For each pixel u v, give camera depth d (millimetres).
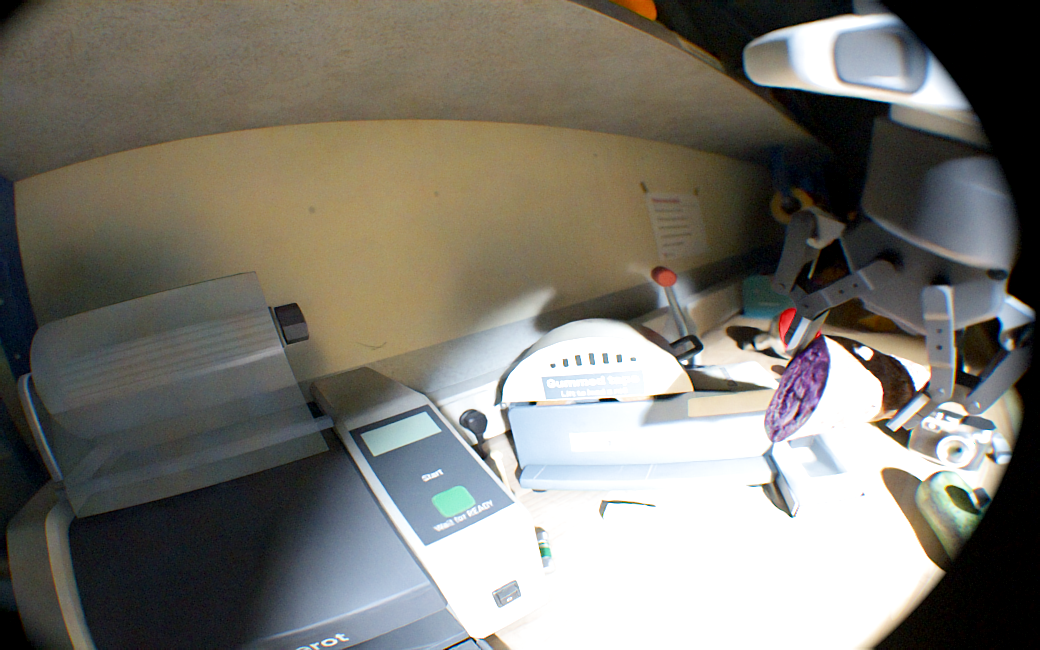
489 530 183
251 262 435
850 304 725
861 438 274
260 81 290
